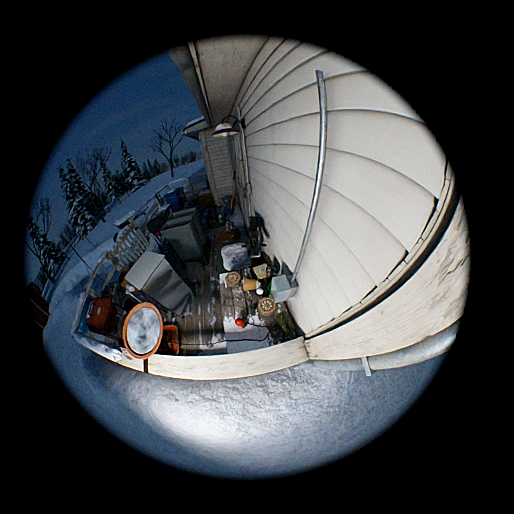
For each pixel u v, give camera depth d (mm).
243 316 832
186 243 1807
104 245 2642
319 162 228
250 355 547
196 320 1554
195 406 489
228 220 3143
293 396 559
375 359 148
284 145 399
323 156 212
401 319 94
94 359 576
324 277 385
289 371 815
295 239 556
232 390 687
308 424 351
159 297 1174
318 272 417
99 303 827
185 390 638
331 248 326
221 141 2330
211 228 2975
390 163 81
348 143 143
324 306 403
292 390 610
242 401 572
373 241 178
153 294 1092
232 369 500
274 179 606
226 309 876
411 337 61
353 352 206
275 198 671
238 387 720
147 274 1039
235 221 3072
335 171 221
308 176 331
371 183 142
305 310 580
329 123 154
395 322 106
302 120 229
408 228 91
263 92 280
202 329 1466
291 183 456
